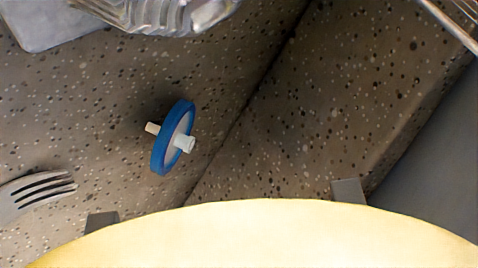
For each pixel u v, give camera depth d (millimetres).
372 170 378
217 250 90
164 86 387
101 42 348
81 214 419
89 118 375
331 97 388
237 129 427
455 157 369
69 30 329
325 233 93
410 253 92
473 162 363
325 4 389
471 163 364
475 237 363
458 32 317
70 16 324
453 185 370
